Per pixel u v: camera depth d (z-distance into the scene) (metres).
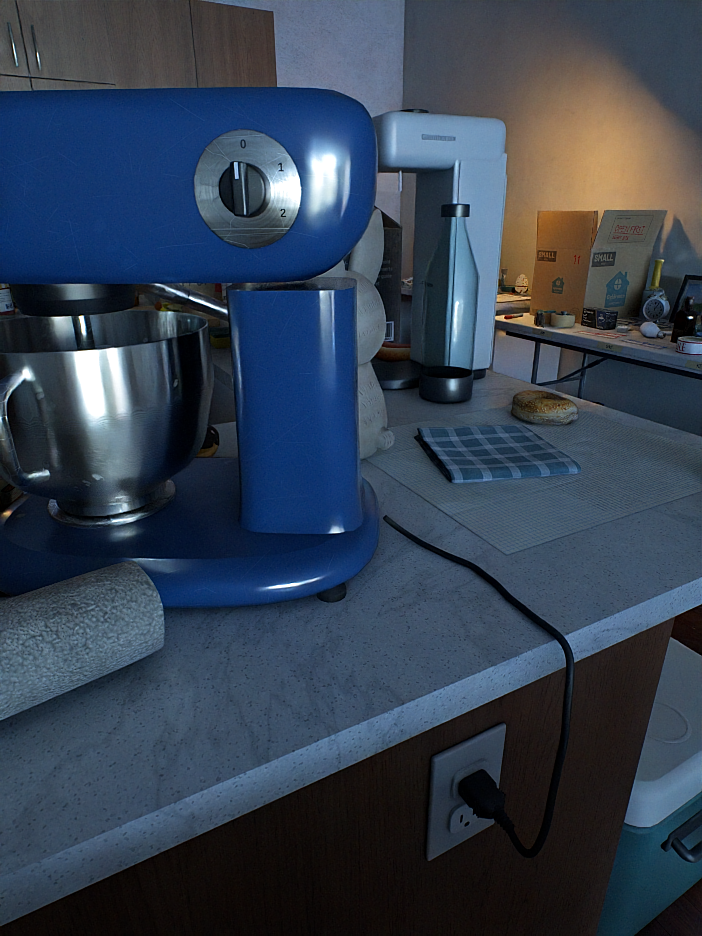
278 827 0.384
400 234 1.251
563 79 3.016
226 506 0.522
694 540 0.531
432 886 0.502
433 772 0.437
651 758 0.886
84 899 0.328
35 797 0.299
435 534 0.545
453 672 0.379
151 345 0.419
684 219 2.604
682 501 0.604
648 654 0.543
